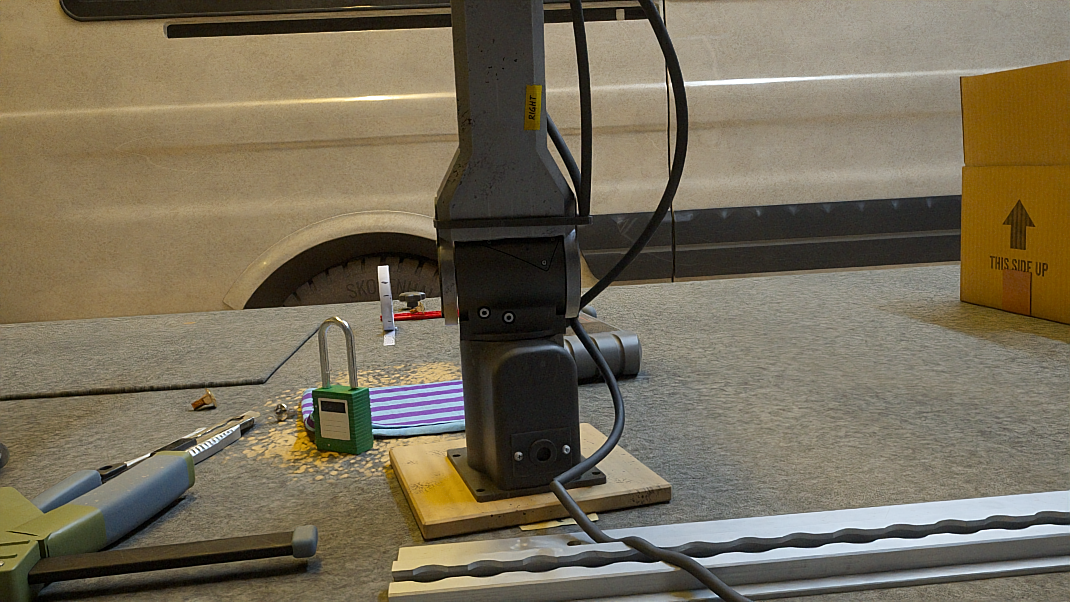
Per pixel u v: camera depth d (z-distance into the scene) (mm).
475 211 528
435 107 2507
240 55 2465
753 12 2556
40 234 2479
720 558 423
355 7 2468
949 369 818
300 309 1412
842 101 2591
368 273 2582
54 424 785
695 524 491
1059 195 985
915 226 2648
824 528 451
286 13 2461
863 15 2579
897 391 753
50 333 1297
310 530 470
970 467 566
